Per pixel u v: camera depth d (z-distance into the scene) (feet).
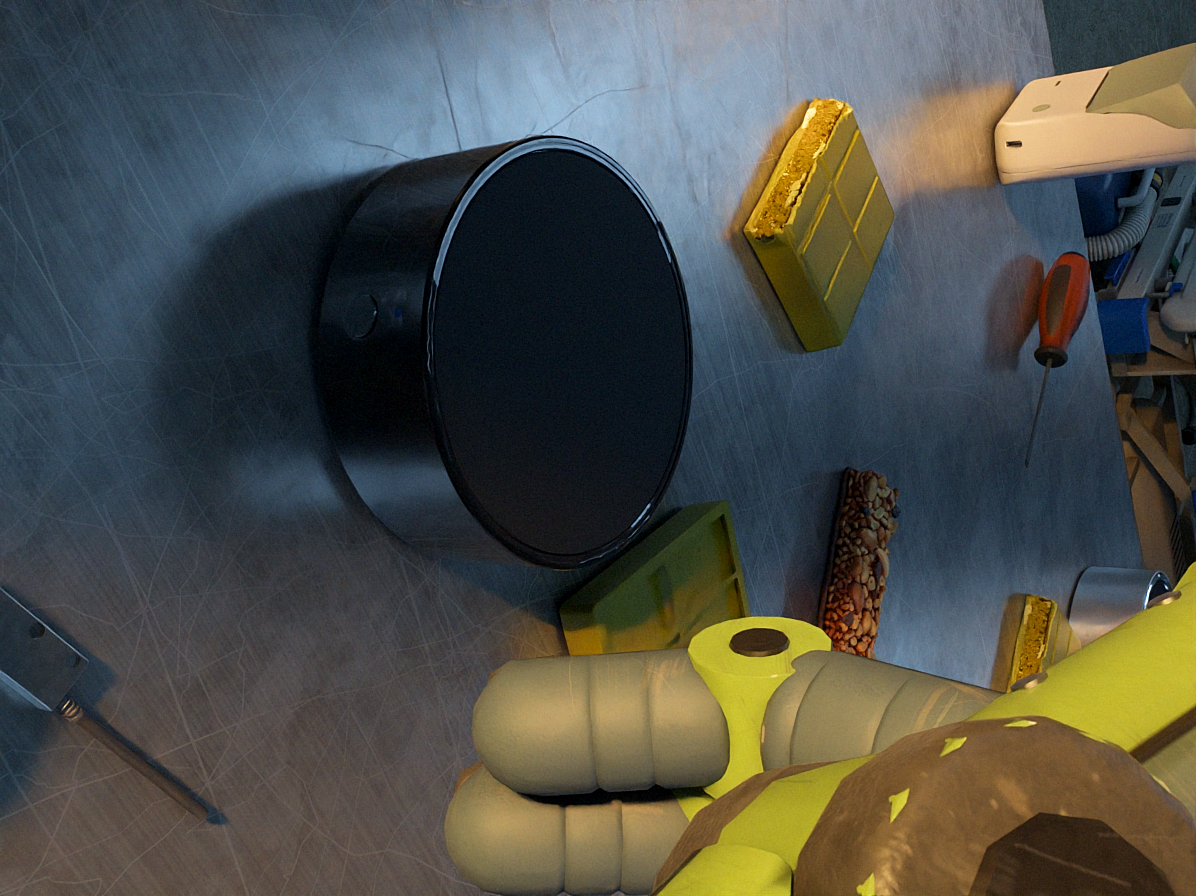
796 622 0.415
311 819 0.979
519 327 0.976
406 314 0.903
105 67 0.834
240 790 0.925
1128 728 0.198
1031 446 2.201
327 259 0.987
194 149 0.890
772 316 1.555
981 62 2.120
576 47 1.238
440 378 0.907
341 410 0.956
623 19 1.300
